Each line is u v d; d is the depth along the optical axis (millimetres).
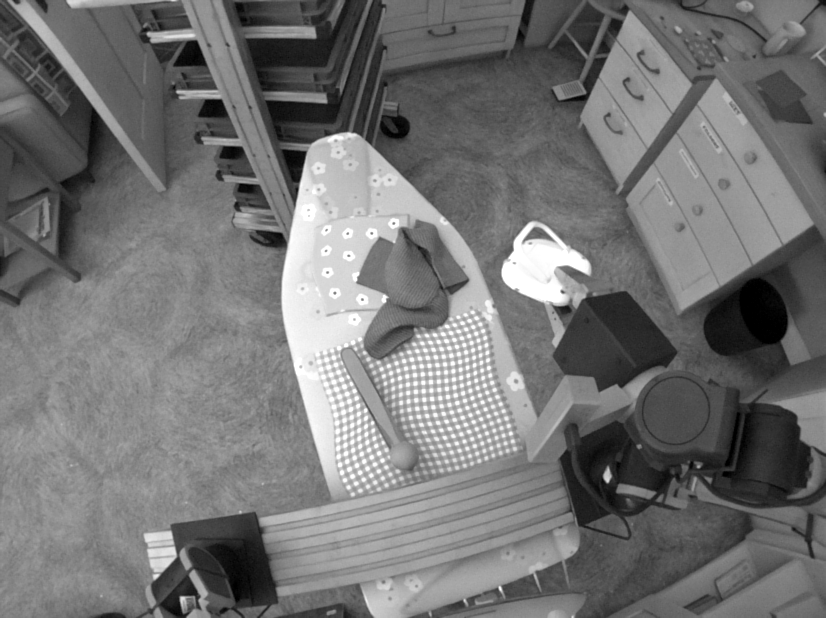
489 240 1764
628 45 1391
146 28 772
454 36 1869
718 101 1071
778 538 1167
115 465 1452
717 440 254
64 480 1418
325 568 574
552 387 1581
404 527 597
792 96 958
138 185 1839
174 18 737
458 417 686
